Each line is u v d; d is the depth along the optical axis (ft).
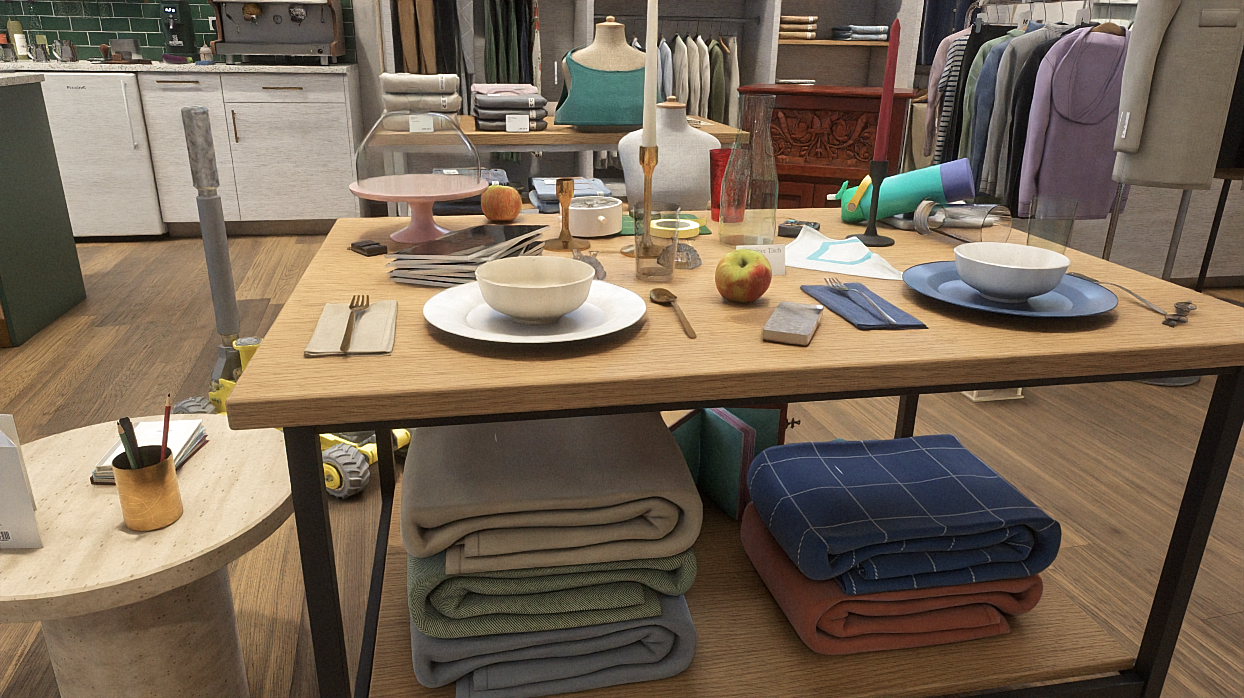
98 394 8.677
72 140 14.129
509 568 3.563
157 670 4.023
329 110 14.852
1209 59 8.269
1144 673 4.088
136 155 14.393
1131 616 5.575
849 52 18.205
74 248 11.493
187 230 15.306
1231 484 7.291
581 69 9.934
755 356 3.026
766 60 16.391
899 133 10.778
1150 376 3.438
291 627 5.328
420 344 3.084
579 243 4.527
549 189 9.230
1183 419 8.554
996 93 11.146
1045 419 8.496
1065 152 10.543
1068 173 10.623
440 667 3.792
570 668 3.807
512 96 10.573
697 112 16.286
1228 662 5.172
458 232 4.261
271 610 5.482
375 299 3.598
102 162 14.331
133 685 3.985
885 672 4.010
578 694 3.841
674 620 3.845
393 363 2.901
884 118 4.544
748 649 4.145
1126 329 3.389
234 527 3.747
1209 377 9.661
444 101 9.805
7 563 3.466
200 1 15.577
